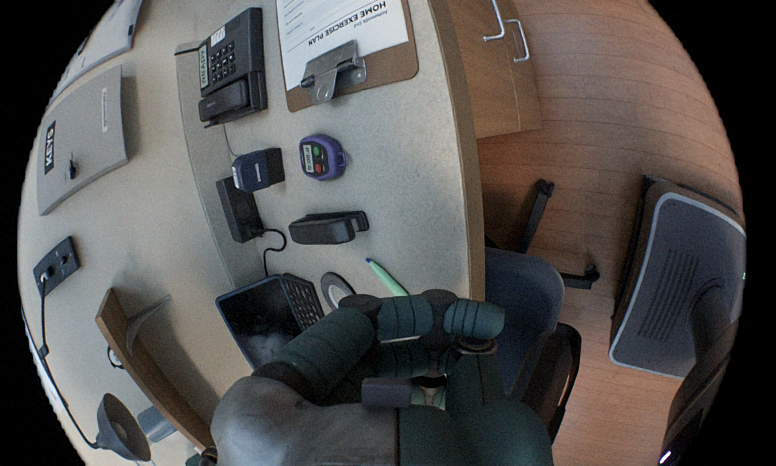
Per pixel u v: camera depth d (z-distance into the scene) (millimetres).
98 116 260
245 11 275
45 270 199
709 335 193
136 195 430
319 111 311
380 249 343
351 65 237
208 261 599
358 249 374
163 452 458
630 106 464
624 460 757
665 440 155
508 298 572
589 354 869
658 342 426
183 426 386
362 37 218
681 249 335
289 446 67
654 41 242
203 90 400
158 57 366
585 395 929
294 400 82
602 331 801
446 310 173
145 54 331
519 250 841
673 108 333
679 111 316
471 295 277
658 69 305
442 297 180
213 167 553
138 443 232
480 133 303
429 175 251
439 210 260
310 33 254
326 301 500
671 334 387
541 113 694
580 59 509
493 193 943
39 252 194
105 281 384
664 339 408
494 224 993
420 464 51
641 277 444
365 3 193
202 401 591
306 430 71
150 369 414
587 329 850
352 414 70
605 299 761
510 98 394
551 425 347
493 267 566
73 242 301
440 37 178
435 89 205
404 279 336
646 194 448
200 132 507
